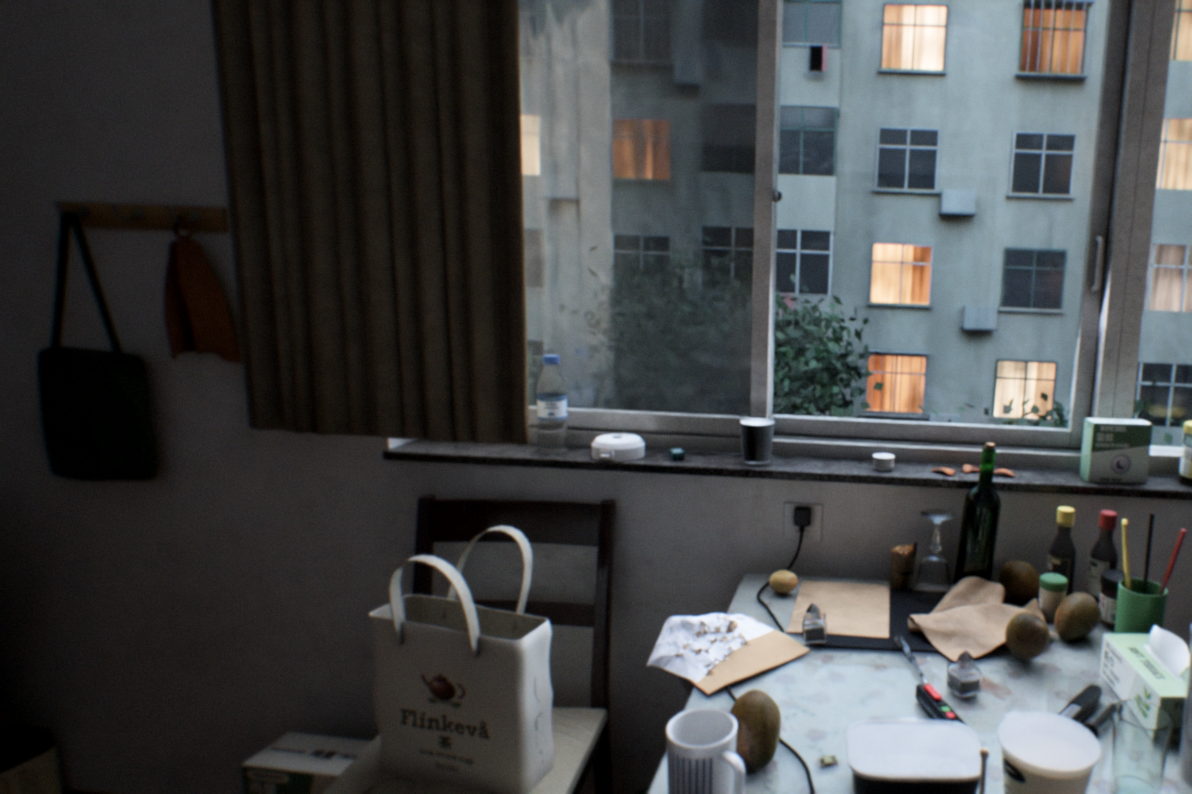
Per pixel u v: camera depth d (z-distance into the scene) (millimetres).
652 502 1672
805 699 1153
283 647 1765
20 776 1708
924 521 1654
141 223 1601
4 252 1637
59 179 1607
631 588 1707
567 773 1417
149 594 1757
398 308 1513
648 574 1700
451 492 1686
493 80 1452
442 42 1427
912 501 1648
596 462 1631
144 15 1545
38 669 1800
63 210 1603
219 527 1722
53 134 1591
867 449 1745
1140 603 1274
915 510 1651
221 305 1597
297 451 1685
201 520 1721
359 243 1508
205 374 1664
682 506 1670
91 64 1565
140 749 1825
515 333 1516
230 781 1829
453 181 1472
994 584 1485
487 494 1684
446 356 1530
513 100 1430
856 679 1217
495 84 1456
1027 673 1259
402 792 1348
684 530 1679
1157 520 1633
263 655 1771
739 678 1177
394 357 1533
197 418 1682
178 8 1540
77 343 1664
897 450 1743
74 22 1552
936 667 1266
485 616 1422
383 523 1705
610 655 1736
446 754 1368
